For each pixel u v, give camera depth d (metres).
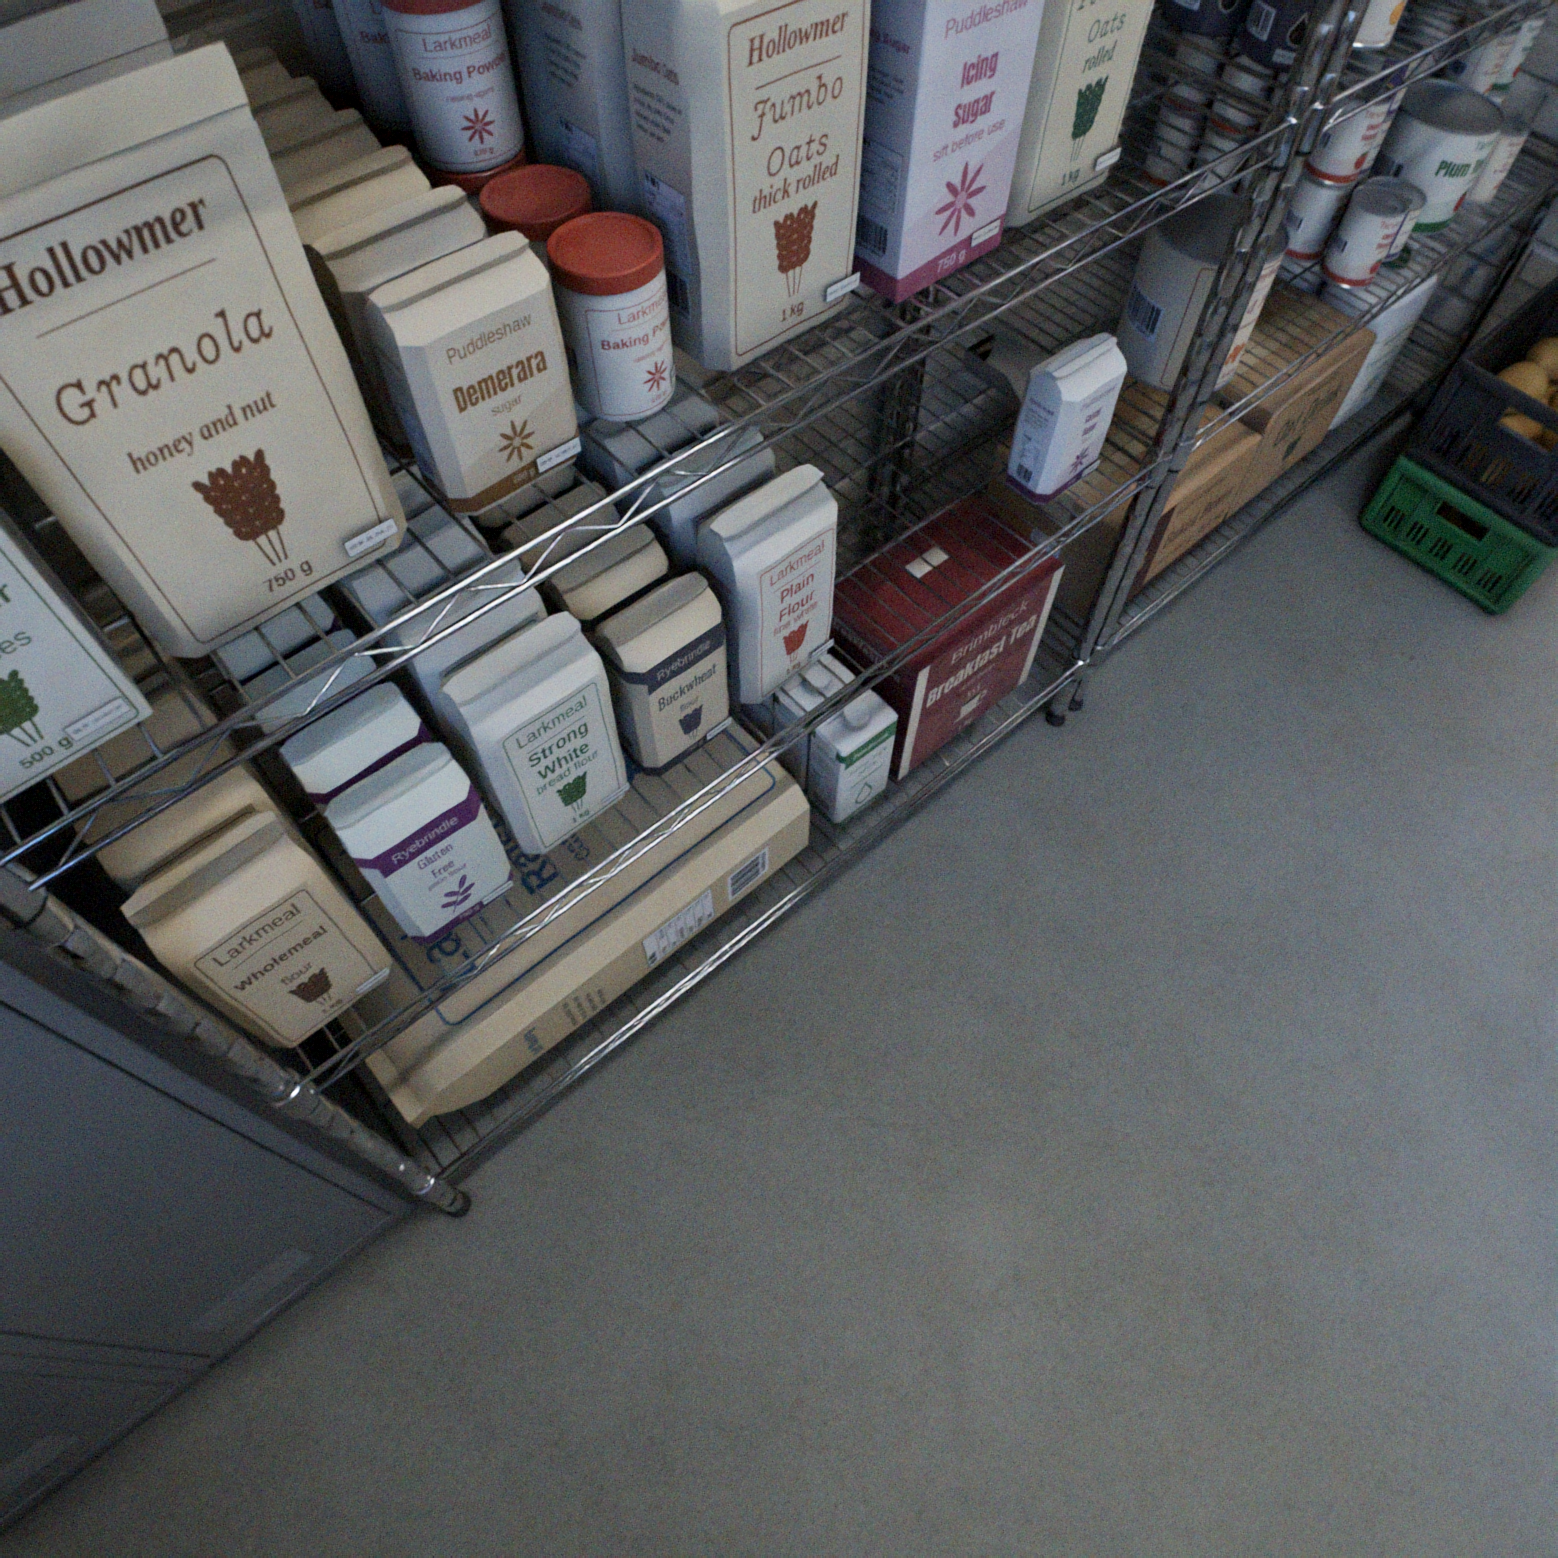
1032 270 0.750
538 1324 1.195
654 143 0.564
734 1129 1.316
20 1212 0.709
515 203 0.596
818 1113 1.328
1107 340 1.046
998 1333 1.194
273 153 0.570
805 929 1.461
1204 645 1.736
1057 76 0.668
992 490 1.538
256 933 0.693
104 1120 0.709
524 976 1.099
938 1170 1.292
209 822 0.712
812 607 0.941
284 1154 0.920
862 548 1.799
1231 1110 1.332
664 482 0.859
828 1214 1.263
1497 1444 1.128
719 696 0.926
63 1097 0.663
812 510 0.861
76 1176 0.728
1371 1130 1.318
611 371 0.608
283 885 0.686
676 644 0.830
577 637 0.782
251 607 0.539
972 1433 1.140
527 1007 1.094
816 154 0.587
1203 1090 1.346
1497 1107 1.333
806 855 1.522
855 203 0.636
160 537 0.481
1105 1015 1.399
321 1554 1.069
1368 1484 1.110
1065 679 1.521
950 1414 1.150
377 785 0.738
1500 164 1.445
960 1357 1.181
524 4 0.590
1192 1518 1.095
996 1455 1.128
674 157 0.557
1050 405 1.039
